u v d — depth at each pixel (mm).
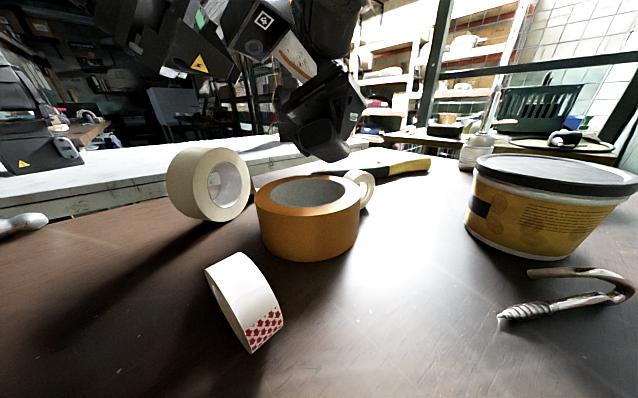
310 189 245
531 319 129
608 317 129
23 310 140
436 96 2271
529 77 2039
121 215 263
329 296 146
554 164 186
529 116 633
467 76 879
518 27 1674
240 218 252
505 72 791
